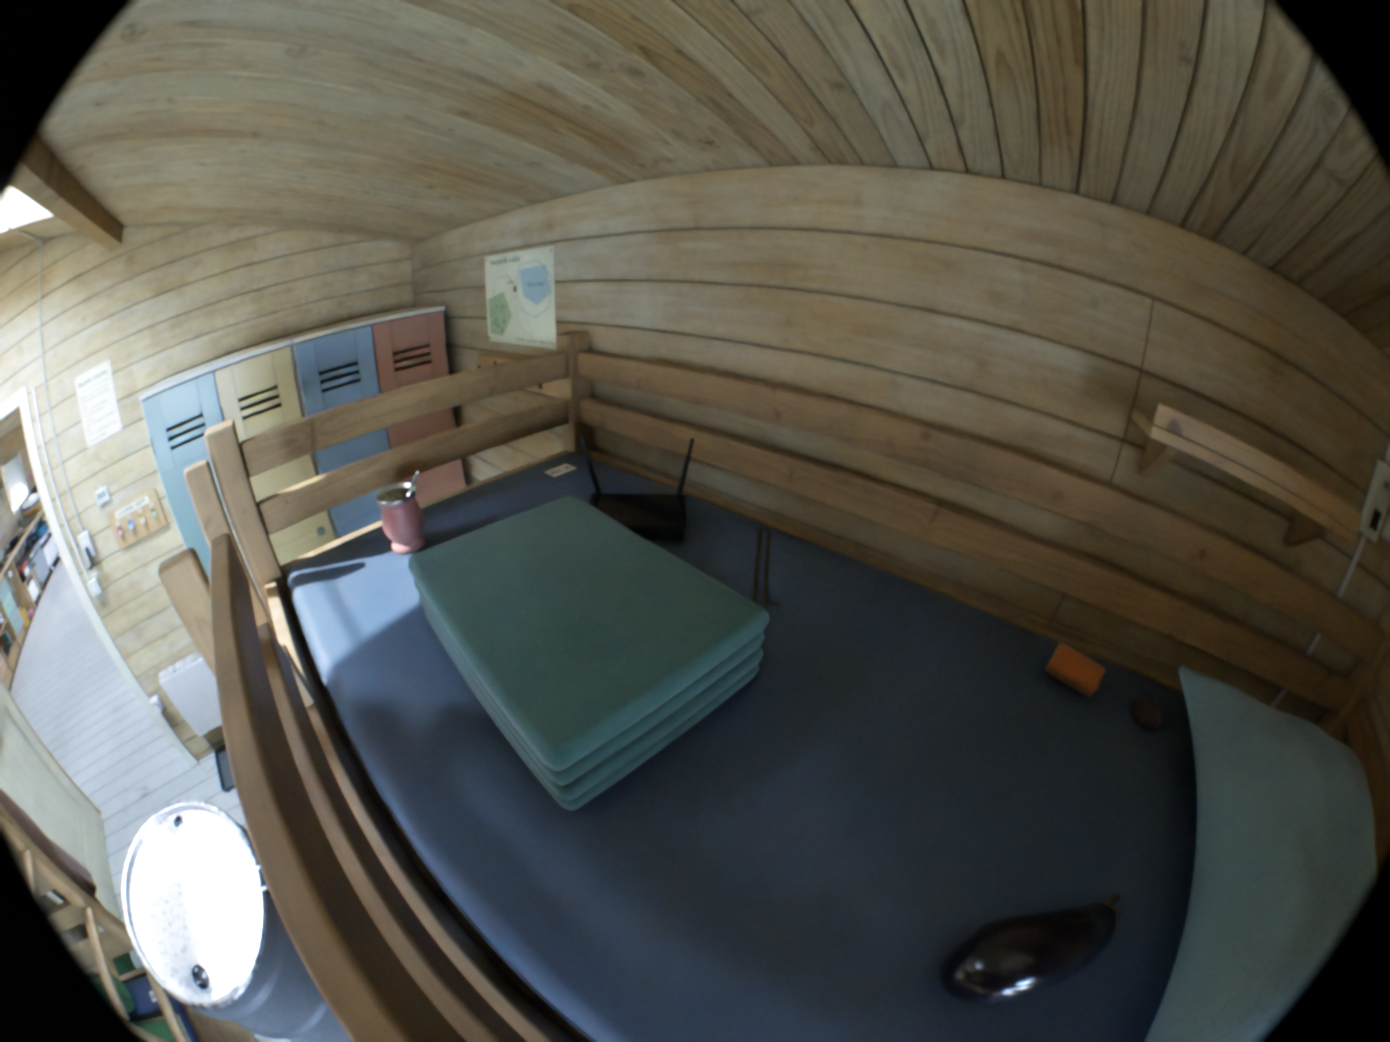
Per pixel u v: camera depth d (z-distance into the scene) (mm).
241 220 984
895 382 764
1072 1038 131
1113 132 280
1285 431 322
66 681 1008
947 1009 211
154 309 834
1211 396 414
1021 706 521
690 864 369
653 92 532
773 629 672
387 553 778
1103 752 427
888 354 753
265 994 290
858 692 568
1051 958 182
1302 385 275
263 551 667
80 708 963
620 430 1161
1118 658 596
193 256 902
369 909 187
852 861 367
